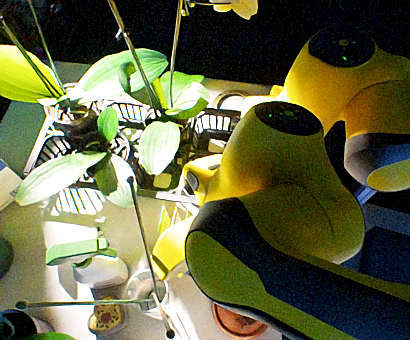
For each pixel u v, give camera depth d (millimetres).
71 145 854
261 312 261
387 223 1388
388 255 1234
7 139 893
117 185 645
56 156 865
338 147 1717
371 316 194
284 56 1979
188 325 697
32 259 758
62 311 712
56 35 1927
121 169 667
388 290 202
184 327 696
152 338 688
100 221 794
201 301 717
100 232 775
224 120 902
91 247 533
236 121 908
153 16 2132
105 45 2032
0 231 787
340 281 214
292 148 330
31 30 1862
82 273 628
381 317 190
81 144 754
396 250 1241
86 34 2072
